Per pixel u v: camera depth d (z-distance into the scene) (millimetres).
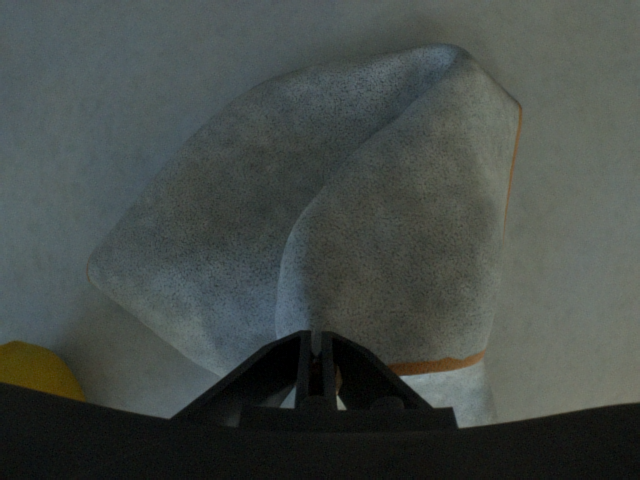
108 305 162
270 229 130
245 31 160
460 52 134
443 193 120
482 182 126
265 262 125
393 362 106
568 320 168
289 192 139
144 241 133
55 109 158
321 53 161
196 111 160
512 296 167
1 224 159
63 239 161
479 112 130
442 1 161
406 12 161
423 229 117
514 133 157
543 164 165
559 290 168
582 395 170
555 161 165
